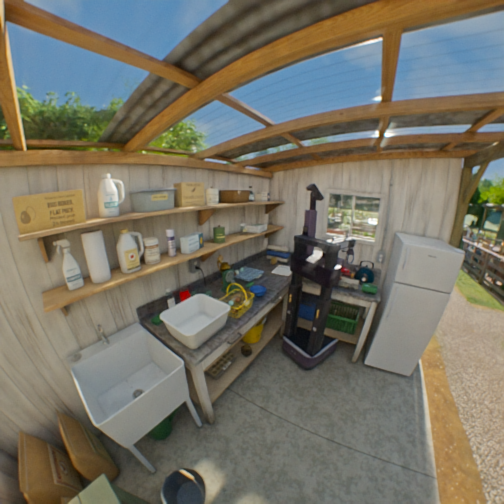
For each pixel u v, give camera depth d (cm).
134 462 85.8
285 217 254.5
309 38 34.8
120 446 93.9
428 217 159.3
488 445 71.3
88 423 90.6
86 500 31.2
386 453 91.1
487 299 273.5
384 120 92.1
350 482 78.1
